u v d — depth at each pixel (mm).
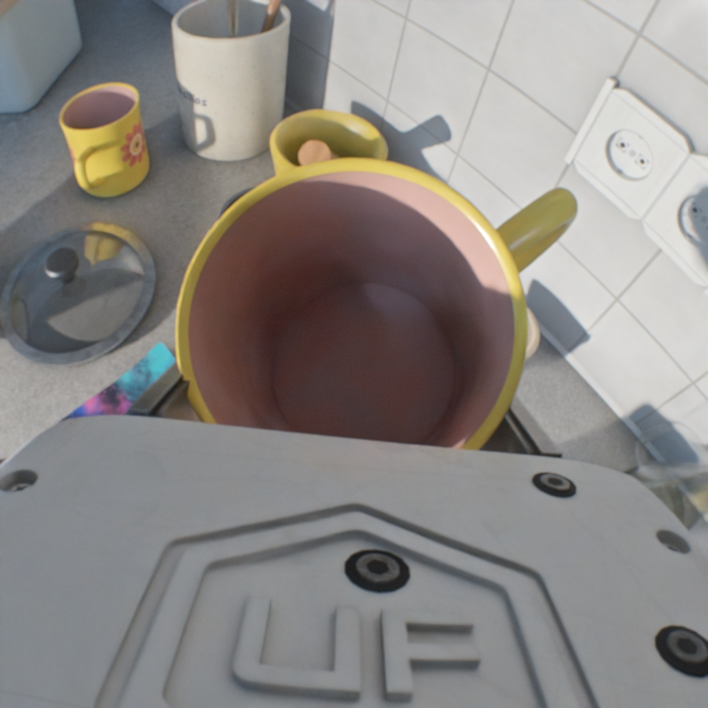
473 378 166
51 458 60
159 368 431
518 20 329
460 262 150
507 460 73
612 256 393
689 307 354
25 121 575
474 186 476
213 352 144
